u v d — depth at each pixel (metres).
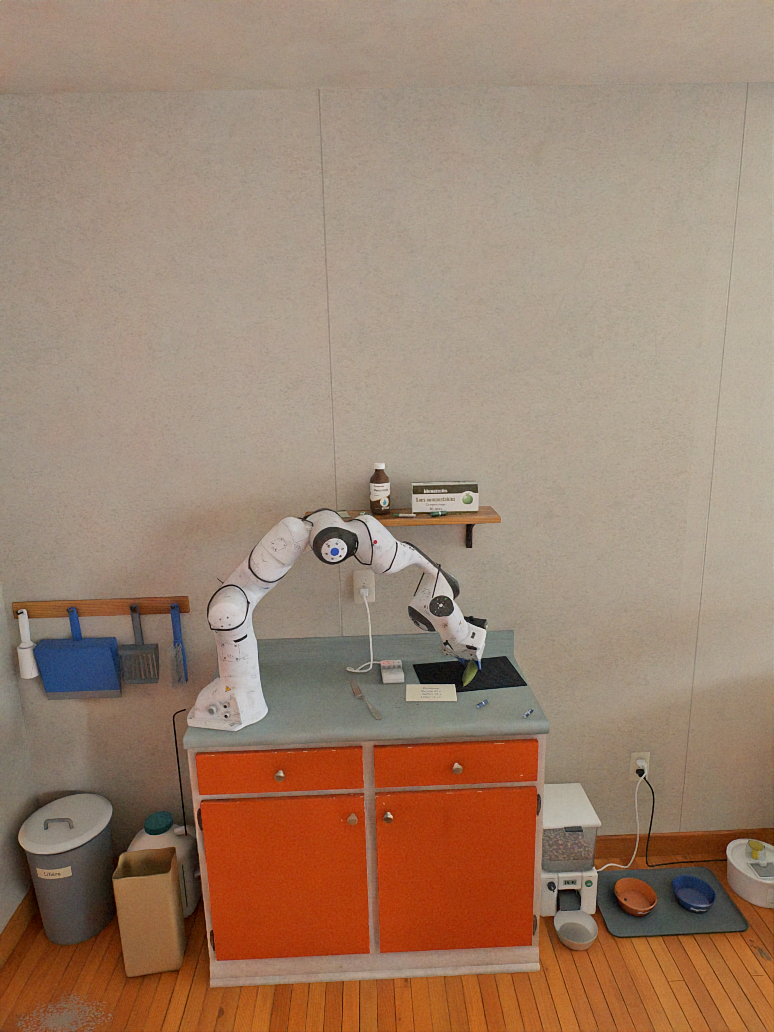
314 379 1.957
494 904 1.884
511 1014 1.812
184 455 1.997
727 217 1.890
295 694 1.940
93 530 2.042
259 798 1.793
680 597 2.156
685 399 2.007
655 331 1.957
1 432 1.964
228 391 1.958
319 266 1.885
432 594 1.883
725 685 2.236
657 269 1.917
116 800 2.263
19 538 2.040
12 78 1.673
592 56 1.635
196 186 1.826
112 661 2.081
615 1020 1.788
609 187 1.861
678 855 2.376
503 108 1.806
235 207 1.842
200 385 1.951
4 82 1.694
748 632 2.193
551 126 1.820
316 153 1.817
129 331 1.909
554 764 2.285
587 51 1.609
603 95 1.807
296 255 1.876
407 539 2.081
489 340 1.948
